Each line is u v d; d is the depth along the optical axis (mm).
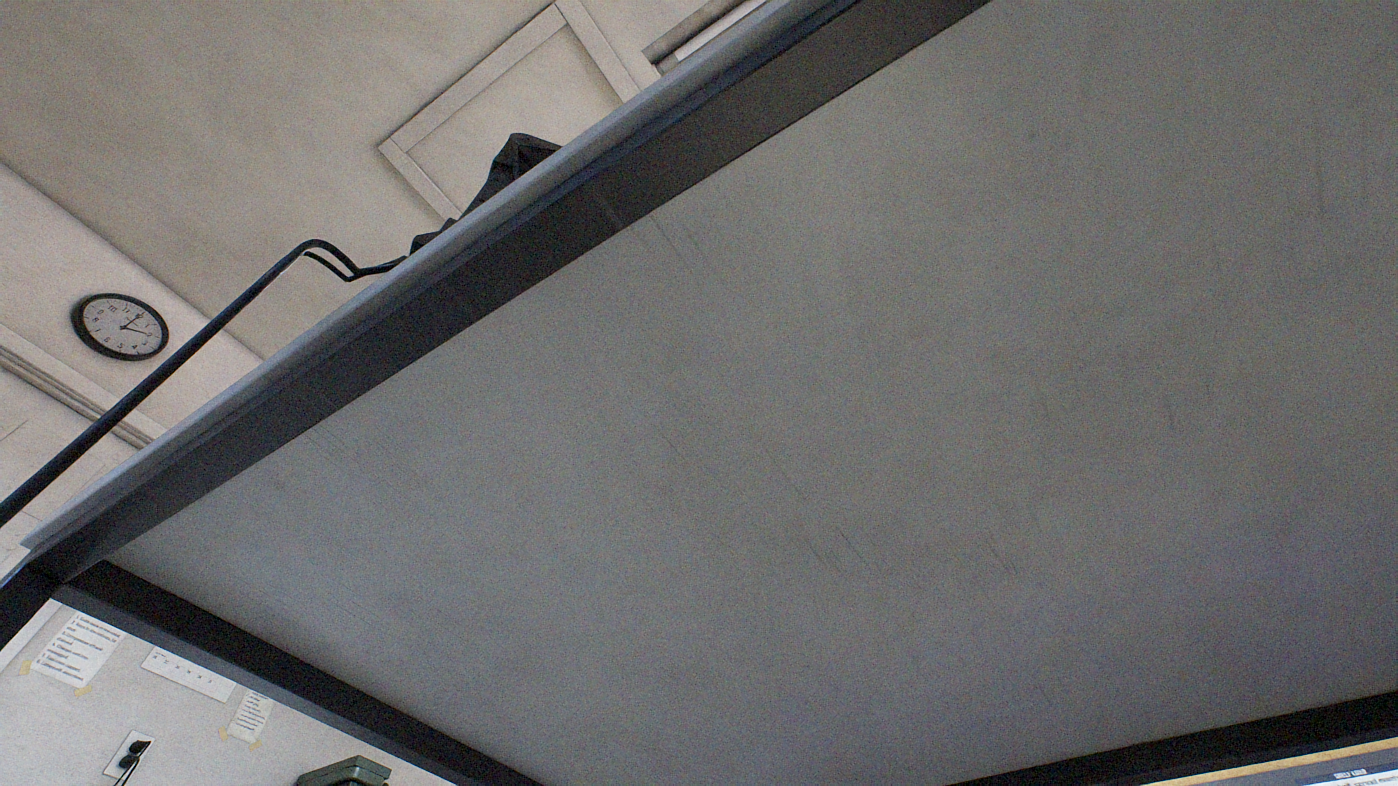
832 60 287
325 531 541
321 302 2575
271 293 2551
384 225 2371
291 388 405
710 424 463
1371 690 690
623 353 426
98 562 561
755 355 426
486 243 355
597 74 2050
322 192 2293
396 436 473
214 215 2349
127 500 471
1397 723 673
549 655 659
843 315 407
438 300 365
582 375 437
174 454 473
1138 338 415
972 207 362
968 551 551
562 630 630
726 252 381
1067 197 358
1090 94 324
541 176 353
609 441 474
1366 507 513
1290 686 687
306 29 1973
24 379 2048
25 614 508
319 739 2265
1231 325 409
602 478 498
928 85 322
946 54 314
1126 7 301
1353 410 451
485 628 629
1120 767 770
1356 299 396
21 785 1629
